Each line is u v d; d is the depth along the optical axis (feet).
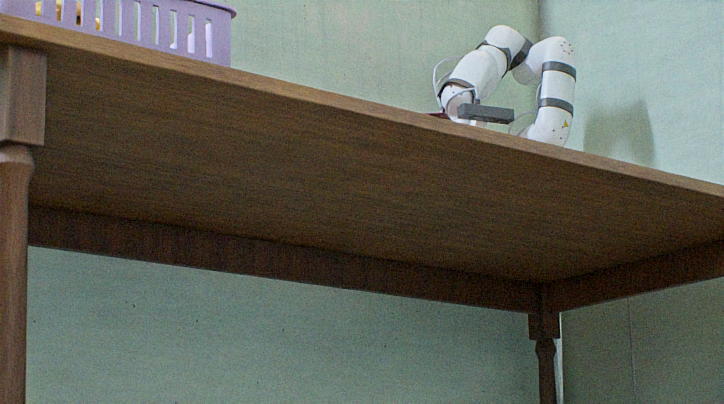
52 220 8.345
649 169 8.089
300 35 10.178
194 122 6.916
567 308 10.514
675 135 10.491
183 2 6.512
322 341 9.725
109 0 6.269
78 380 8.543
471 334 10.588
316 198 8.297
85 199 8.213
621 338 10.617
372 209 8.562
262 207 8.465
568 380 10.967
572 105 10.348
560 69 10.326
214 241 9.013
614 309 10.711
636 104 10.831
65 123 6.890
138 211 8.493
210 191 8.105
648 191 8.302
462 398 10.400
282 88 6.577
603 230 9.189
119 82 6.356
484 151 7.475
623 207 8.641
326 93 6.734
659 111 10.643
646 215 8.840
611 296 10.196
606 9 11.214
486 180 8.006
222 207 8.446
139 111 6.742
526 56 10.604
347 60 10.405
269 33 10.009
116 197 8.185
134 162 7.533
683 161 10.397
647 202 8.540
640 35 10.896
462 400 10.396
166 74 6.271
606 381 10.669
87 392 8.563
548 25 11.695
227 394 9.166
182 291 9.124
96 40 6.015
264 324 9.461
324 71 10.246
